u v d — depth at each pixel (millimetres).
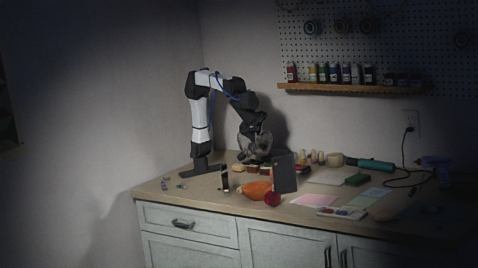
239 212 2934
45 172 3020
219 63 3643
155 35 3438
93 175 3210
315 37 3230
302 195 2968
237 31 3525
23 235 2959
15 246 2934
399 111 3121
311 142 3434
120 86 3296
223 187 3035
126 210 3367
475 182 2880
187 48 3604
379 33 3041
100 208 3251
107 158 3264
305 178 3163
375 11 3026
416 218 2610
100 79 3207
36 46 2951
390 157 3204
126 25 3300
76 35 3096
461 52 2854
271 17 3387
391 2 2974
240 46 3537
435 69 2935
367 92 3146
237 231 2998
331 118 3334
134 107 3366
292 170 2993
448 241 2412
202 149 3345
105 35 3214
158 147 3496
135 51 3350
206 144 3362
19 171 2927
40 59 2969
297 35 3283
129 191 3302
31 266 2997
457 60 2872
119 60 3282
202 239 3138
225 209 2976
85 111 3156
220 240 3075
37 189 2996
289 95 3440
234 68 3594
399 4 2956
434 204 2709
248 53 3520
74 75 3101
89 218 3208
